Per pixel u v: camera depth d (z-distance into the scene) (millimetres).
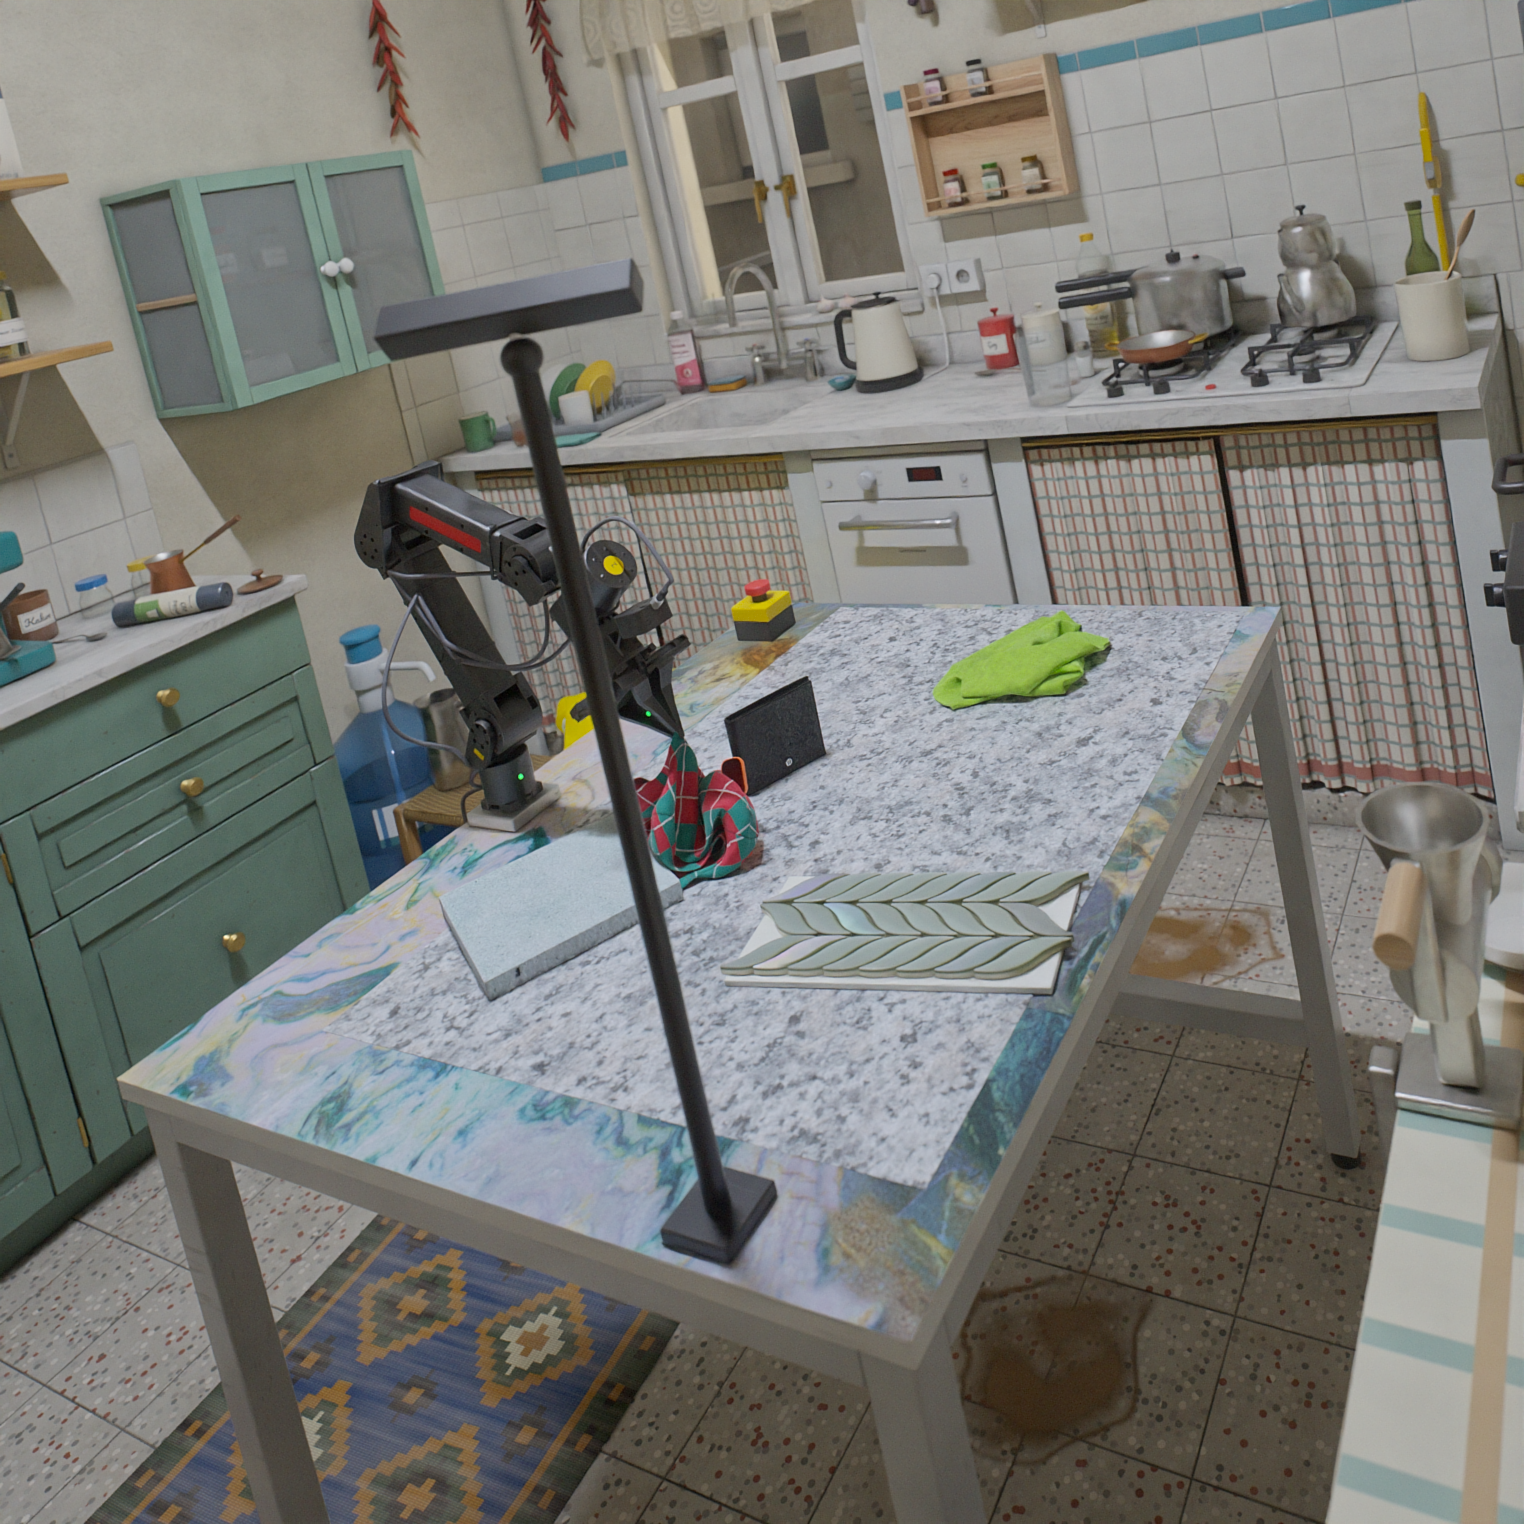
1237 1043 2032
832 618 1990
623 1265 889
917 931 1146
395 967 1278
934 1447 800
